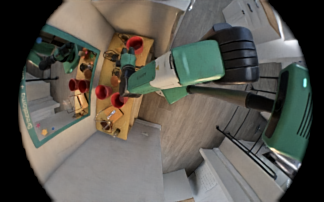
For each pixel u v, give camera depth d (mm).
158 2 156
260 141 2091
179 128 1301
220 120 1355
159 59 139
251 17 351
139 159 553
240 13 454
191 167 1703
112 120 562
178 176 1507
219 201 712
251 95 148
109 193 229
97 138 548
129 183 339
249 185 538
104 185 256
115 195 234
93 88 460
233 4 434
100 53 387
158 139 906
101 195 196
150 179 416
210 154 1373
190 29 863
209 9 720
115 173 362
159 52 707
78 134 370
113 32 387
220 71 99
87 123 468
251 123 1558
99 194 195
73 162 253
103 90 499
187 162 1610
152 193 322
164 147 1393
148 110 1164
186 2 159
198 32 882
